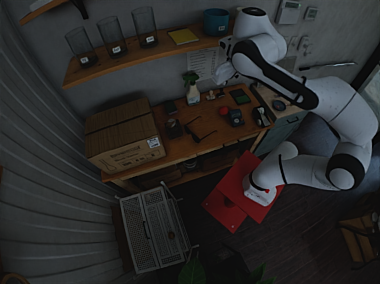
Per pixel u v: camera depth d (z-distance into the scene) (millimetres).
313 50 1141
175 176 1471
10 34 353
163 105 1129
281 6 725
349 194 1574
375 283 882
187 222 1551
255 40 359
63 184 619
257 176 610
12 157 366
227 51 506
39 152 516
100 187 978
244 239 1448
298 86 315
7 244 230
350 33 1031
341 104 284
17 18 351
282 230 1463
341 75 1664
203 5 662
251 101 1136
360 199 1508
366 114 254
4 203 279
